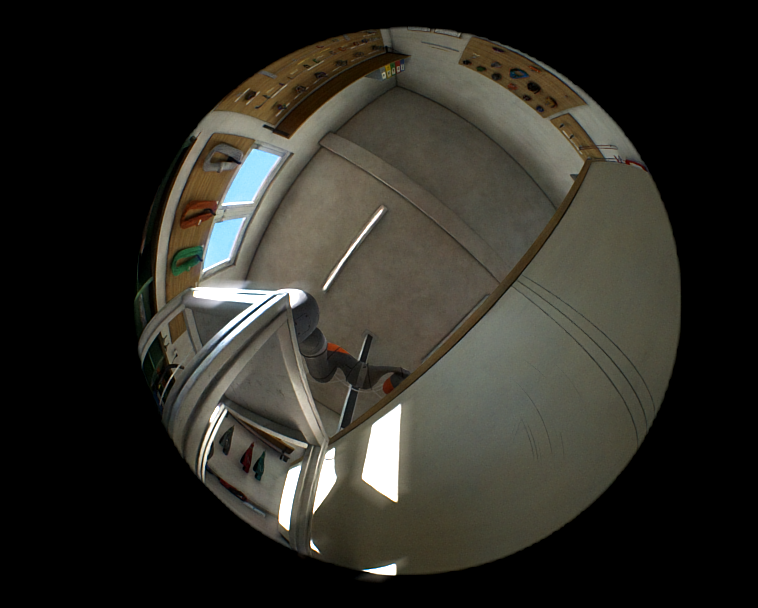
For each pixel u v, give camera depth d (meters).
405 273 2.581
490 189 2.198
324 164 2.077
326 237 2.420
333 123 1.662
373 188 2.224
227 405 0.398
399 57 0.628
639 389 0.053
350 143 1.859
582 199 0.287
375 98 1.674
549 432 0.146
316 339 0.834
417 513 0.167
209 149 0.354
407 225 2.384
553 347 0.224
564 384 0.173
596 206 0.234
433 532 0.111
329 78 0.720
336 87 0.830
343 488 0.335
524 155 1.730
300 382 0.350
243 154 0.859
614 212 0.176
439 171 2.144
